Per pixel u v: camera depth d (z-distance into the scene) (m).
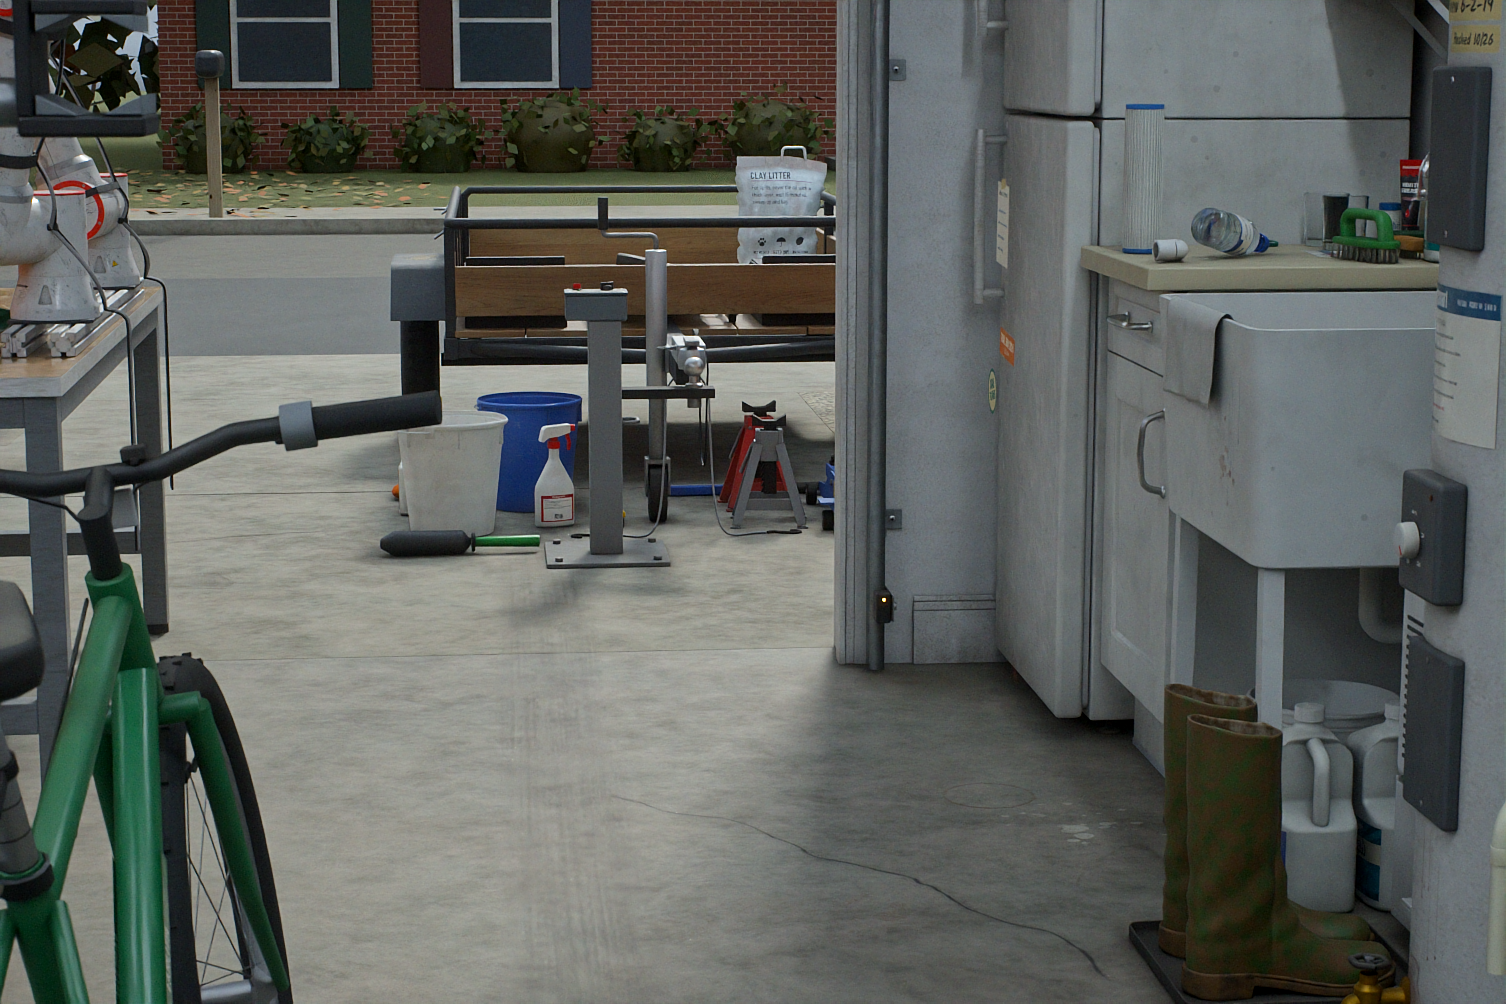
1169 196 4.712
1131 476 4.556
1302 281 4.240
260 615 5.935
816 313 7.672
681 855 4.166
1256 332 3.674
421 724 4.975
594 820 4.355
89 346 4.534
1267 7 4.673
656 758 4.737
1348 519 3.733
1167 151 4.698
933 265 5.348
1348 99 4.715
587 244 9.329
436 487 6.831
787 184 8.644
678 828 4.310
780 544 6.790
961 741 4.854
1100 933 3.798
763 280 7.576
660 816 4.378
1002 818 4.367
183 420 9.063
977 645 5.474
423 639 5.693
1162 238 4.723
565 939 3.772
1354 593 4.355
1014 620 5.220
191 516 7.196
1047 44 4.822
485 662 5.480
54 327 4.700
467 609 5.999
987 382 5.398
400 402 2.326
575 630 5.782
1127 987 3.579
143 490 5.693
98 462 8.139
